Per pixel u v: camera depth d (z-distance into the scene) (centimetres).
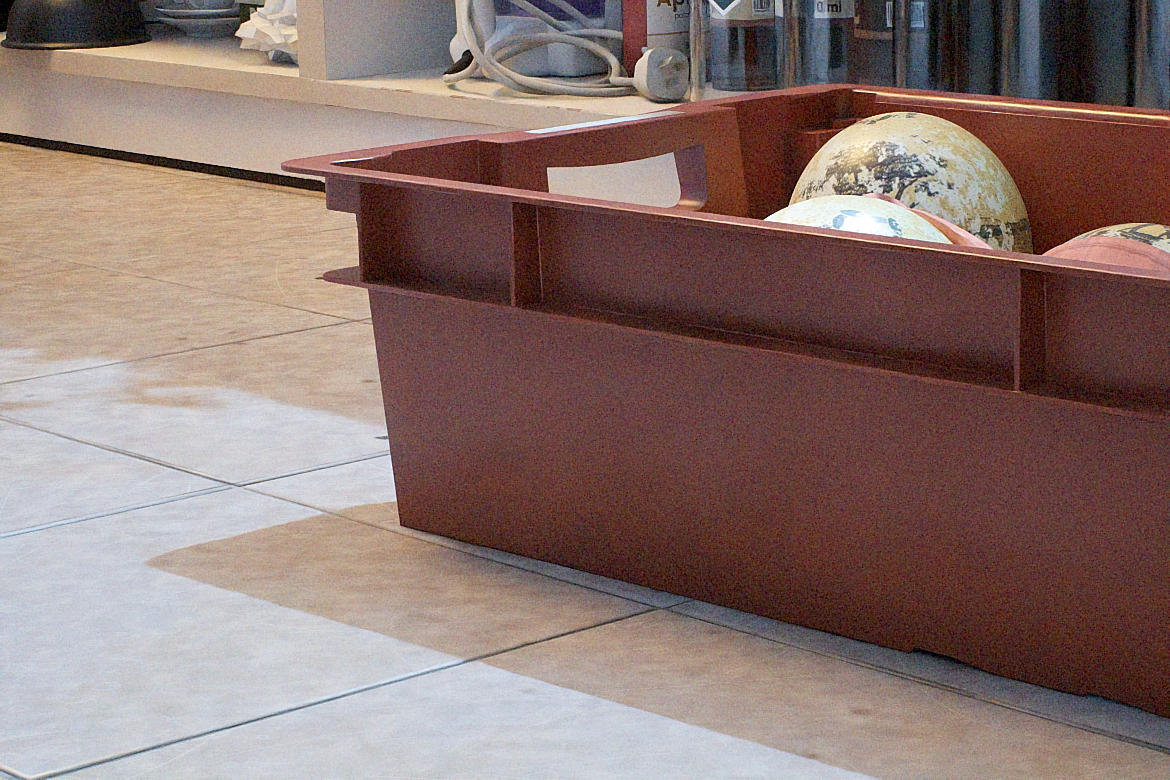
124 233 230.6
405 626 126.1
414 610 128.4
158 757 110.4
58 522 144.5
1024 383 111.8
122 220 237.0
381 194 137.8
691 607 127.9
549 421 133.1
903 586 120.1
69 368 180.5
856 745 109.9
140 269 214.5
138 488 150.7
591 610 127.8
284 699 116.8
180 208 242.5
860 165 150.7
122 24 278.0
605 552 132.4
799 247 120.2
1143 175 152.0
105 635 125.8
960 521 117.2
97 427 164.6
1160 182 151.3
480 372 135.8
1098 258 136.4
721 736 111.2
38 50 277.4
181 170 264.4
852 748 109.6
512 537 136.6
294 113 250.5
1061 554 114.0
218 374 177.8
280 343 186.7
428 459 139.7
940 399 116.6
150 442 160.7
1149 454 110.0
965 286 114.5
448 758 109.5
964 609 118.1
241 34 256.8
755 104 161.5
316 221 234.2
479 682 118.3
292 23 255.1
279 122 252.3
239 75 254.0
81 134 275.8
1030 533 114.8
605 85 230.8
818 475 122.1
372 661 121.3
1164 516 110.1
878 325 118.1
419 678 119.0
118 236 229.2
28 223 236.6
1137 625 112.1
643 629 124.8
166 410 168.4
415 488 140.9
